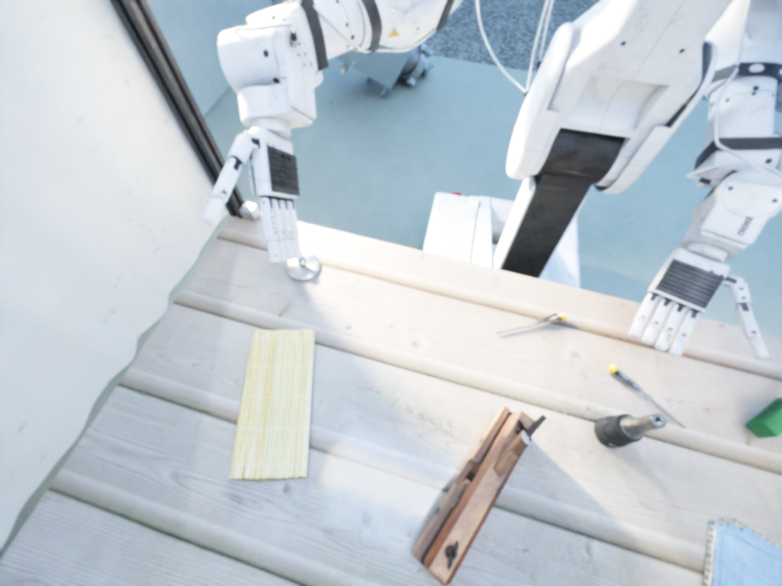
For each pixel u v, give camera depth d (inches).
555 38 20.82
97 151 18.21
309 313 25.61
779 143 20.07
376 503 19.88
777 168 20.33
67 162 17.25
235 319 25.29
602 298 26.58
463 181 71.30
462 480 19.56
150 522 19.29
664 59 18.13
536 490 20.31
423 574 18.36
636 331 21.85
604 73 19.37
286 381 22.80
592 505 19.99
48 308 17.70
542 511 19.81
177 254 25.69
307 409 21.97
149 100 20.68
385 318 25.51
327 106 82.66
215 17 76.50
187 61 72.25
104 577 18.11
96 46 17.28
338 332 24.92
